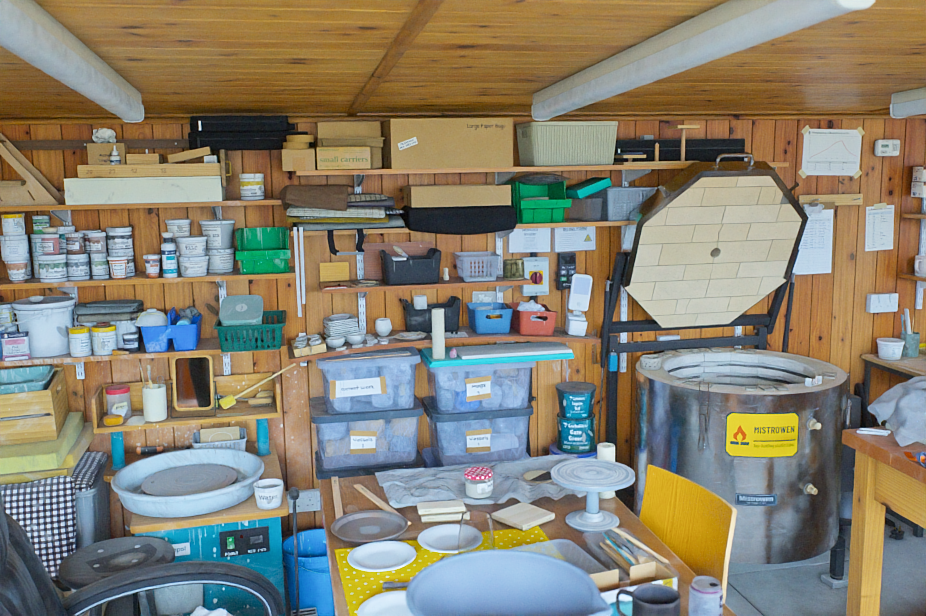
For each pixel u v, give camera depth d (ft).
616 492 13.510
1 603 5.777
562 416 12.823
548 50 7.611
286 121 11.470
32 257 11.590
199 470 10.590
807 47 7.804
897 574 12.087
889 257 14.161
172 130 11.698
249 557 9.801
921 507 8.525
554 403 13.382
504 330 12.282
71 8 5.641
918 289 14.298
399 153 11.374
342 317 12.103
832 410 10.997
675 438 11.221
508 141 11.636
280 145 11.433
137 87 9.141
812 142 13.580
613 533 7.211
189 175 11.029
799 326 14.022
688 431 11.071
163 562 8.726
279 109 11.379
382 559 7.104
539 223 12.003
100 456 11.787
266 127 11.205
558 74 9.010
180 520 9.526
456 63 8.162
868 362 14.160
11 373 11.247
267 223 12.128
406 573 6.909
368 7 5.836
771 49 7.858
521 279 12.254
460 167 11.560
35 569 6.794
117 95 8.008
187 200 11.063
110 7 5.642
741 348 13.100
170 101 10.313
